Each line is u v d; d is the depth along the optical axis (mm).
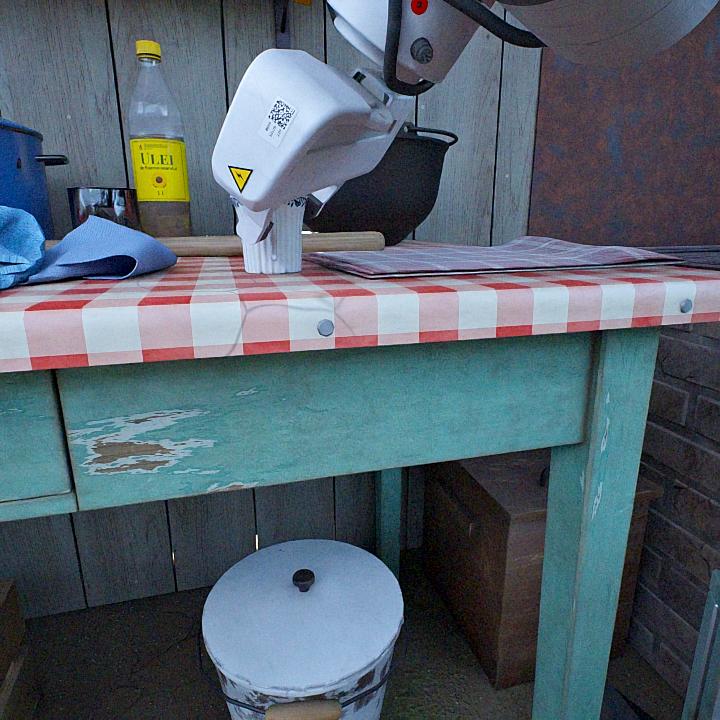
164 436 320
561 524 453
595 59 246
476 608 915
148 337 253
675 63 1065
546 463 917
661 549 870
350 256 453
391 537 1076
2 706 728
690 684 345
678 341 807
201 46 834
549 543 474
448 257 466
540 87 1001
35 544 970
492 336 304
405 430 366
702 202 1174
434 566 1101
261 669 610
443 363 360
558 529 458
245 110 260
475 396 374
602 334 381
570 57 253
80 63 797
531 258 449
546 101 1011
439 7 263
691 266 769
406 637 691
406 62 280
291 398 336
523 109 1008
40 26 772
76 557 999
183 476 330
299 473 352
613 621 464
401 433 366
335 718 588
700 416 778
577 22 205
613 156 1082
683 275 365
